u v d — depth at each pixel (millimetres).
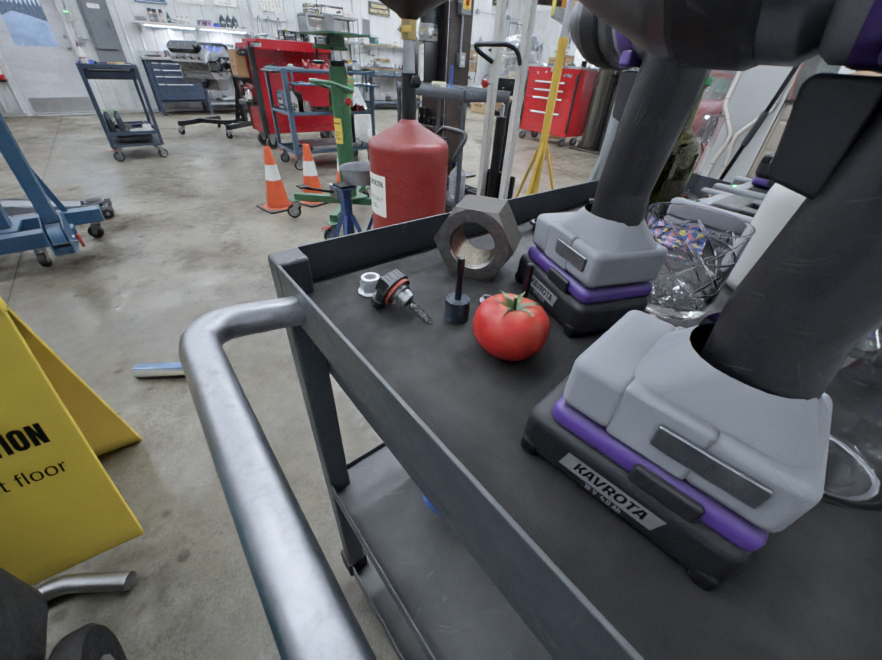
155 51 6529
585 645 131
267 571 127
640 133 237
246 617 773
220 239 2334
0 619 530
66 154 3941
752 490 129
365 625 776
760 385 130
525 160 4989
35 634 583
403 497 536
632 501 169
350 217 2157
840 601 158
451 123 3694
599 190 277
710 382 138
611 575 163
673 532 159
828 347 115
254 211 2782
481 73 11291
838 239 102
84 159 3799
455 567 464
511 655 395
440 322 317
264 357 1450
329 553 887
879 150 93
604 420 168
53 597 753
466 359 279
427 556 473
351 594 820
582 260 280
